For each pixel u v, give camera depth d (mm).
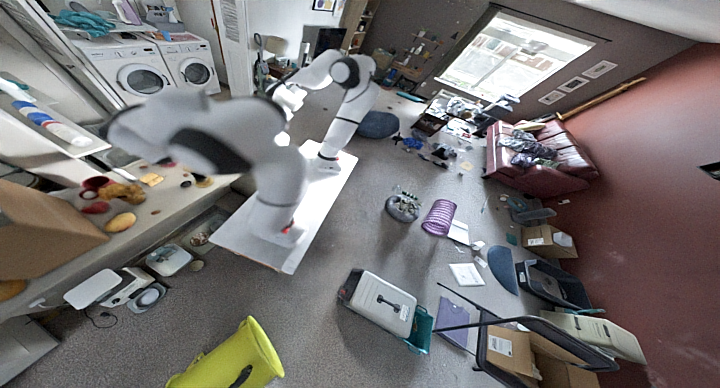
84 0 1807
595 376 914
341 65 569
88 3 1836
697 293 1327
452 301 1615
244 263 1450
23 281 555
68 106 1544
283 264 724
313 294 1417
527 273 1844
